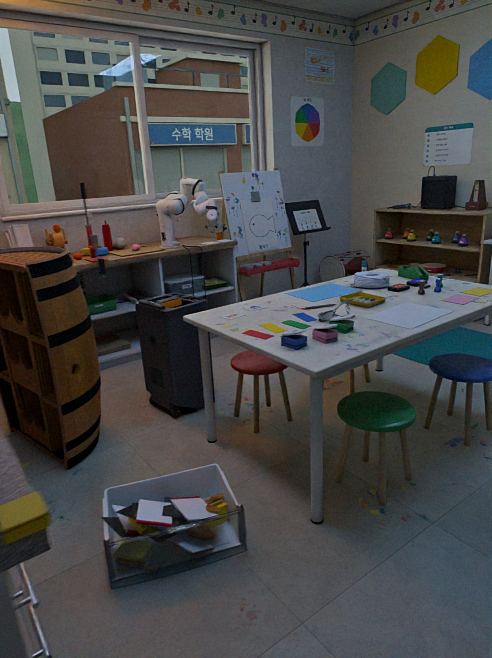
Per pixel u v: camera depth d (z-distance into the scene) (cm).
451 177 366.5
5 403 231.8
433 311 188.2
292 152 417.1
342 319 168.7
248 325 183.9
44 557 155.7
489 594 133.9
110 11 305.5
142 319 236.0
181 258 373.4
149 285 330.2
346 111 443.8
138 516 146.5
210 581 143.1
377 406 173.1
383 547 152.3
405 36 390.0
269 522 165.8
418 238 408.5
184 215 368.7
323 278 453.5
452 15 356.6
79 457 204.1
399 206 394.9
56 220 314.2
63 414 189.6
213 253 364.9
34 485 193.0
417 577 140.6
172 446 215.4
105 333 349.9
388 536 156.7
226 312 202.4
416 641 121.9
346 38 424.5
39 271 176.9
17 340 216.0
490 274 337.9
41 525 43.2
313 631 126.0
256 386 215.9
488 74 344.5
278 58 387.5
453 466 190.6
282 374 222.1
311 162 432.4
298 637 124.6
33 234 307.8
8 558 42.4
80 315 194.7
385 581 139.9
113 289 346.1
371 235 463.0
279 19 379.9
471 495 173.7
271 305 209.2
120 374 297.2
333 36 415.5
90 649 124.4
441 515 164.7
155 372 240.5
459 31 355.2
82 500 182.4
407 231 408.3
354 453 202.8
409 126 405.0
